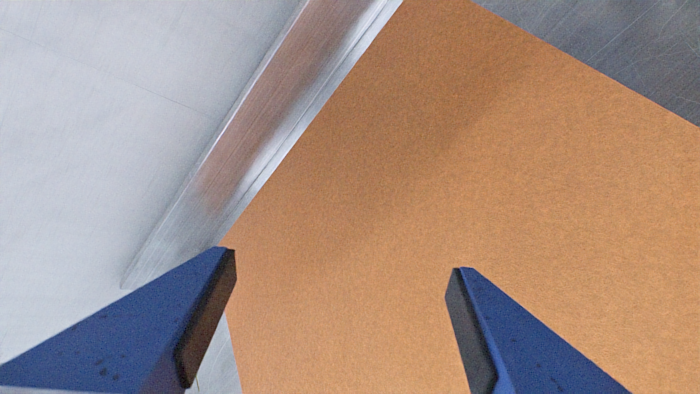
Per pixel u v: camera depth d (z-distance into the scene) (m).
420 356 0.274
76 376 0.057
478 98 0.294
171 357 0.067
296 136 0.466
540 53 0.268
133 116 0.402
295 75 0.423
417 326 0.282
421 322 0.280
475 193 0.276
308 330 0.361
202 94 0.417
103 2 0.322
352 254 0.346
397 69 0.365
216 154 0.452
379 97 0.373
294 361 0.364
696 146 0.196
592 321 0.208
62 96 0.360
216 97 0.427
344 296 0.340
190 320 0.073
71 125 0.382
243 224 0.494
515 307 0.083
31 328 0.560
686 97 0.208
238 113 0.426
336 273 0.354
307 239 0.396
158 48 0.366
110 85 0.371
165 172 0.468
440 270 0.280
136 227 0.510
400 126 0.344
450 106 0.311
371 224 0.339
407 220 0.312
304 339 0.362
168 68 0.383
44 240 0.463
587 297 0.213
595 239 0.217
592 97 0.237
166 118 0.419
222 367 0.454
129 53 0.358
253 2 0.373
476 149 0.284
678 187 0.197
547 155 0.247
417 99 0.338
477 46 0.307
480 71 0.299
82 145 0.401
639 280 0.199
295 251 0.405
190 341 0.070
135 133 0.416
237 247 0.490
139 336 0.066
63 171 0.412
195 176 0.462
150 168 0.455
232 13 0.372
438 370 0.262
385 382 0.289
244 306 0.446
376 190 0.345
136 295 0.075
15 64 0.327
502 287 0.246
